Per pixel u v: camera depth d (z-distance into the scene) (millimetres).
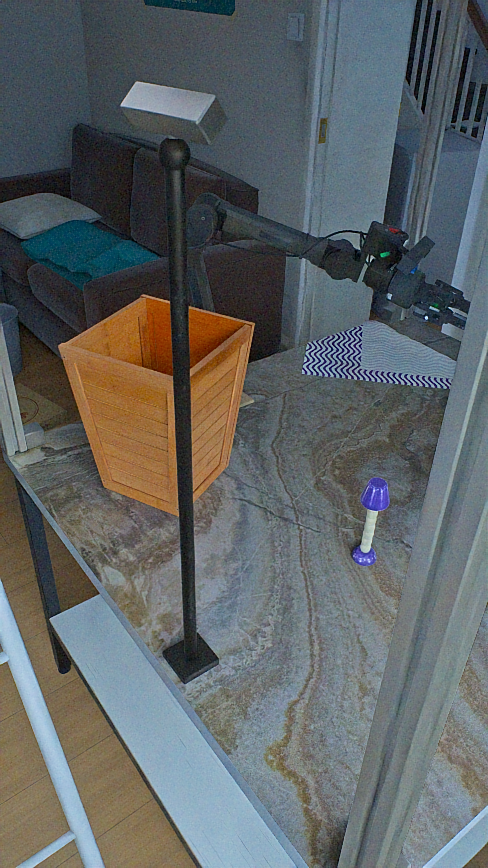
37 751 1598
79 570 2069
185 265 623
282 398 1552
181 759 1356
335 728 889
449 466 376
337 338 1799
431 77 1576
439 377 1645
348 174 2873
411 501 1268
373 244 1267
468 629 447
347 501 1263
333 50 2391
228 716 899
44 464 1329
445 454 376
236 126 2886
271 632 1013
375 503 1045
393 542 1177
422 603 442
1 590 484
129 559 1127
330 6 2298
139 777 1554
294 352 1734
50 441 1392
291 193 2757
